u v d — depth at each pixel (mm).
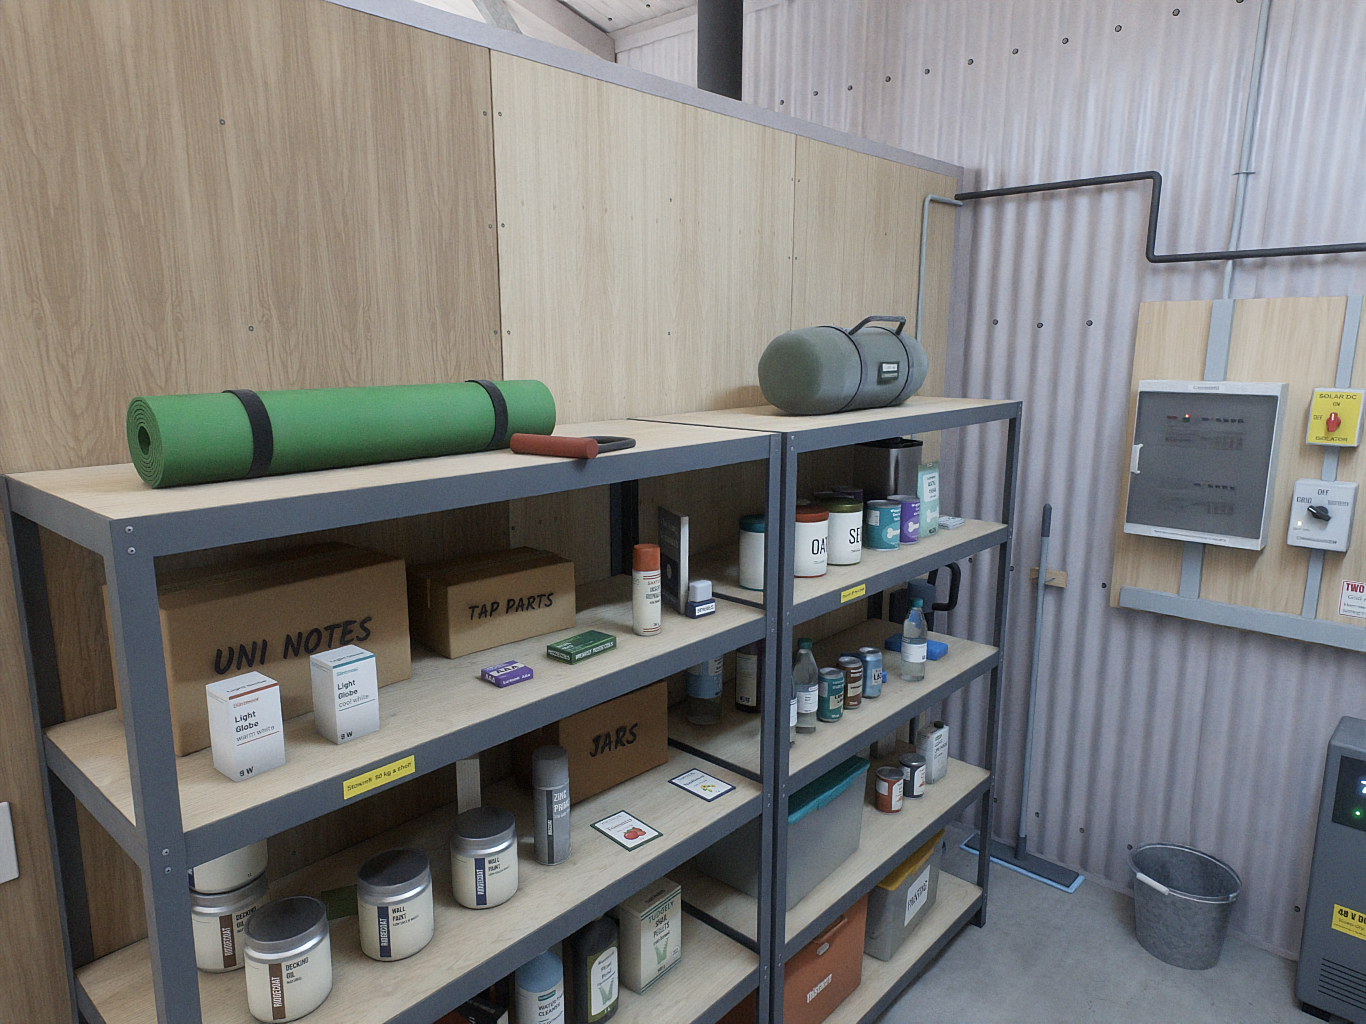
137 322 1307
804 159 2412
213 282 1374
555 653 1533
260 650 1250
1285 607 2604
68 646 1298
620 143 1931
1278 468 2567
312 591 1301
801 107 3462
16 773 1274
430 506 1183
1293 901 2733
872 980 2465
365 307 1556
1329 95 2398
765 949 1936
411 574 1605
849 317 2676
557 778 1574
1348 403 2385
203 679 1195
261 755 1139
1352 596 2496
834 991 2335
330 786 1131
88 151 1239
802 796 2144
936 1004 2545
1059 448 2989
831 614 2824
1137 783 2987
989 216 3043
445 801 1820
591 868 1592
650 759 1948
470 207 1682
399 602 1418
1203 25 2561
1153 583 2830
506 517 1837
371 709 1250
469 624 1551
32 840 1299
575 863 1607
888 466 2567
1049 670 3130
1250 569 2648
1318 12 2402
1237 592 2679
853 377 2087
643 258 2025
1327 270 2455
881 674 2333
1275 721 2682
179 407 1084
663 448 1503
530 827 1724
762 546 1925
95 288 1264
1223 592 2704
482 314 1731
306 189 1457
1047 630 3110
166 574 1321
